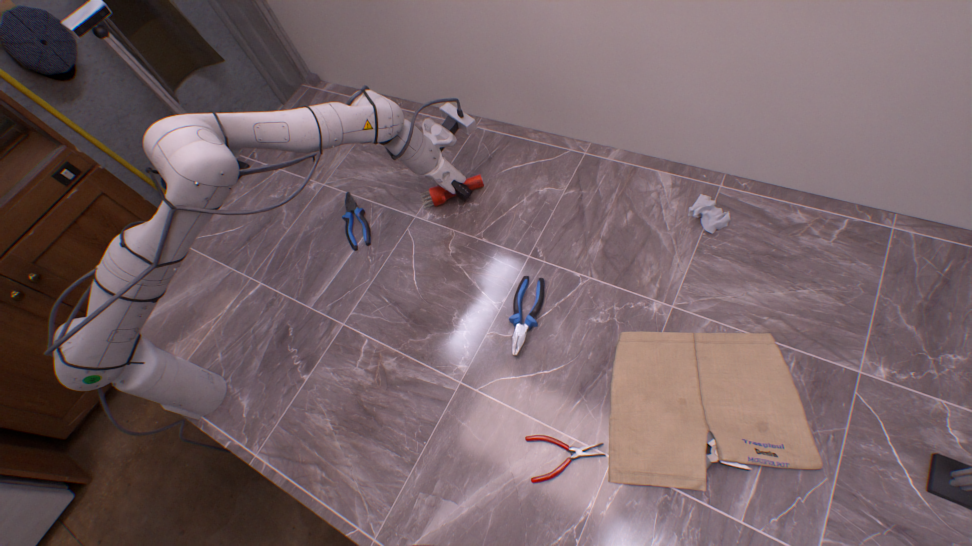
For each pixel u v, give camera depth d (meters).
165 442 1.896
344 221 1.218
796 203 0.977
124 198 1.794
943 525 0.688
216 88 2.334
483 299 1.025
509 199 1.139
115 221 1.802
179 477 1.812
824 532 0.713
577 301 0.976
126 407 2.016
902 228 0.906
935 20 0.645
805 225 0.950
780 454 0.760
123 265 0.682
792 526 0.725
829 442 0.767
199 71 2.239
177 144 0.618
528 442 0.865
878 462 0.740
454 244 1.110
